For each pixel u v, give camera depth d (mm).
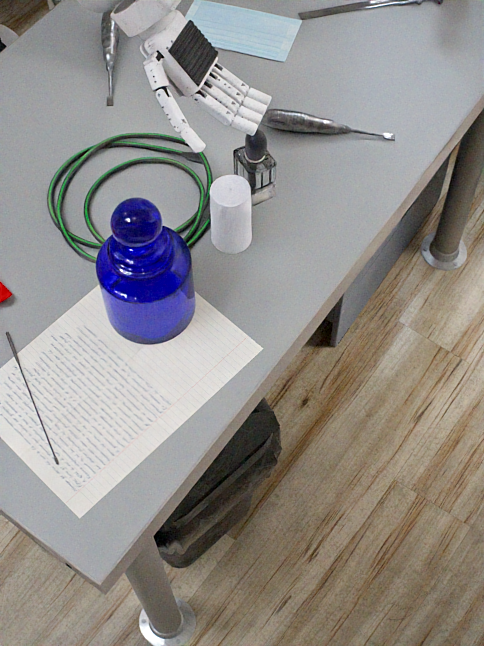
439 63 1375
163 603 1531
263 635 1778
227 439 1117
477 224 2260
